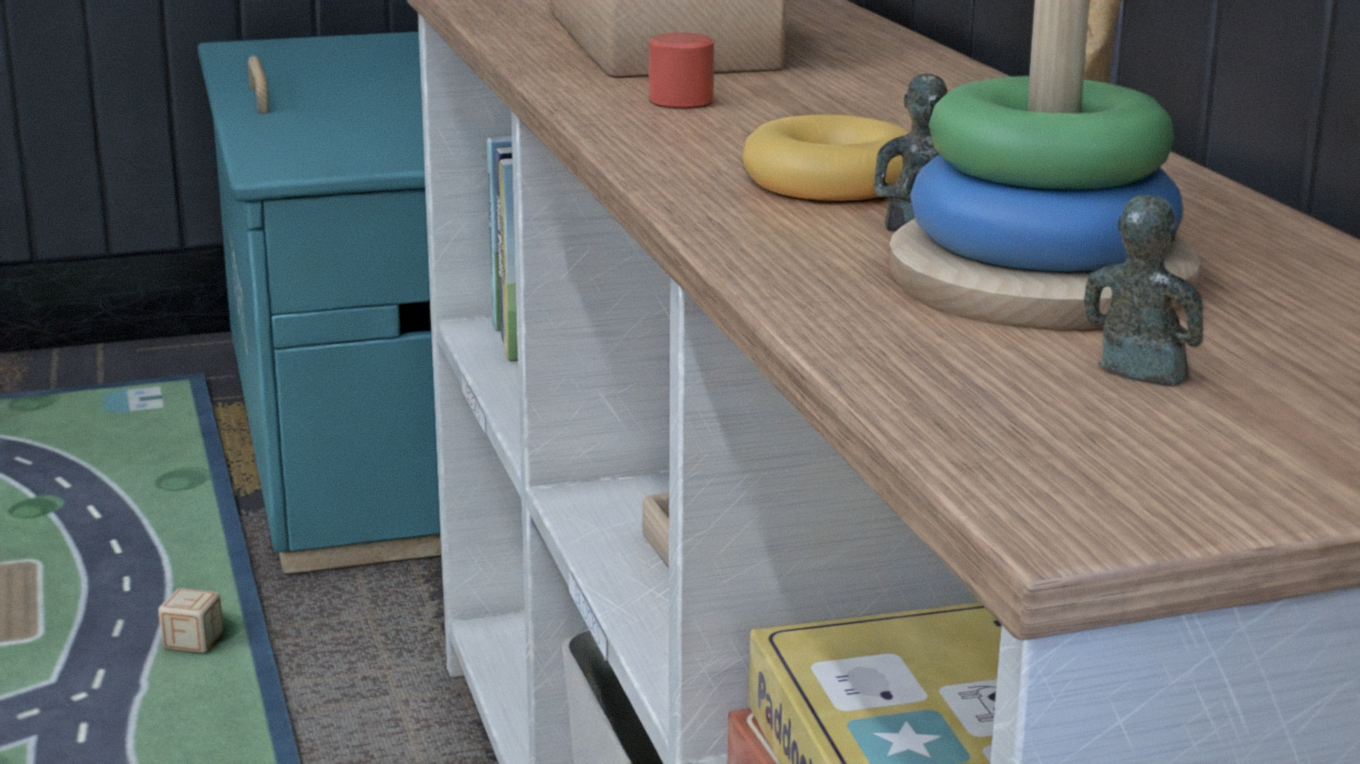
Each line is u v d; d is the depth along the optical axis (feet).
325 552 6.312
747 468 3.036
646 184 3.085
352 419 6.141
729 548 3.080
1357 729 2.032
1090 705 1.906
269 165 5.948
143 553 6.411
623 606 3.725
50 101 7.958
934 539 1.980
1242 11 3.170
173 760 5.227
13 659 5.735
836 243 2.790
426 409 6.201
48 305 8.223
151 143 8.147
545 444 4.208
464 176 5.141
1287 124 3.082
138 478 6.984
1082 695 1.898
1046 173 2.414
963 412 2.182
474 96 5.070
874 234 2.834
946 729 2.762
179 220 8.307
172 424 7.466
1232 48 3.210
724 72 3.883
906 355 2.355
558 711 4.469
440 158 5.103
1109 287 2.267
